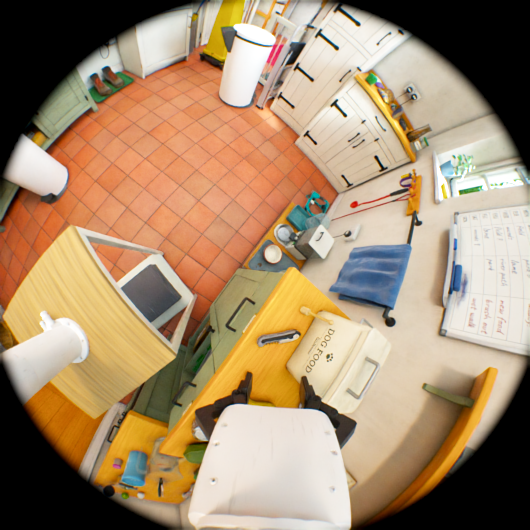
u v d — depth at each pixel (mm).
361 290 568
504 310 157
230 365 323
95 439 396
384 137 811
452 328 275
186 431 278
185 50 653
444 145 576
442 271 389
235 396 131
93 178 703
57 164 466
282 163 1308
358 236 927
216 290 1142
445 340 282
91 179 697
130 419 305
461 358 217
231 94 931
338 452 60
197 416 102
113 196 794
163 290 782
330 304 435
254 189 1216
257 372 352
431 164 640
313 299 407
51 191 505
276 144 1272
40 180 378
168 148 915
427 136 745
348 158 1171
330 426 85
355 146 1002
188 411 296
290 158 1340
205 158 1037
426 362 295
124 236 856
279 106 1150
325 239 957
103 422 552
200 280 1092
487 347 168
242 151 1150
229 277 1177
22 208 411
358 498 139
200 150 1014
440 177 569
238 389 143
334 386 242
